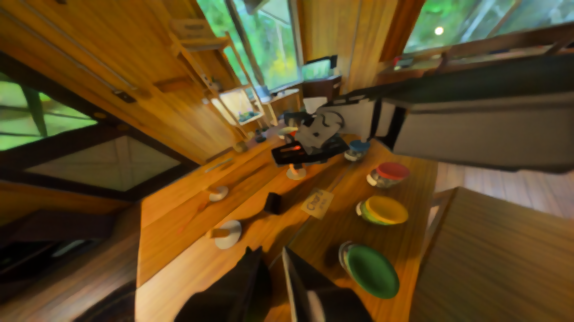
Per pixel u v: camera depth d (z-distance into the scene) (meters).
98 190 1.155
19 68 0.703
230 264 0.234
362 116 0.084
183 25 0.884
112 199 1.249
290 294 0.073
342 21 1.557
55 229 0.911
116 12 0.819
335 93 2.160
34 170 0.890
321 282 0.062
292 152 0.200
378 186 0.286
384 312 0.158
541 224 0.219
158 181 1.468
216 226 0.303
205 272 0.233
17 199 0.890
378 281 0.135
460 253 0.212
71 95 0.847
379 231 0.226
